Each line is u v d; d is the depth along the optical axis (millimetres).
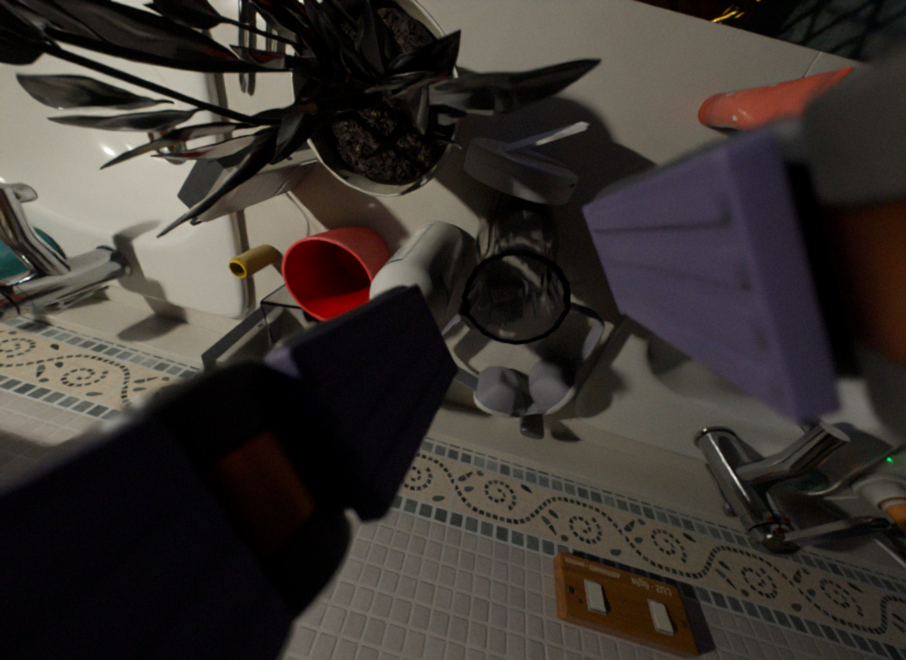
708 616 388
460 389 530
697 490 515
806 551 490
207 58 161
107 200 504
